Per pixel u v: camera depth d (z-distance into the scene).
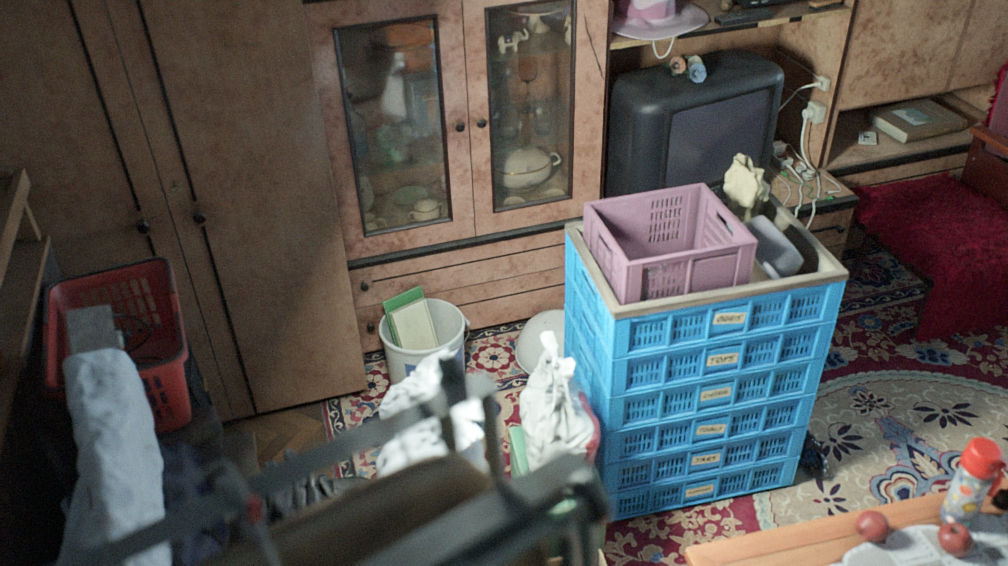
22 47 1.989
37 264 2.099
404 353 2.738
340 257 2.568
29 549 1.680
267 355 2.700
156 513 1.626
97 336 1.742
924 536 1.806
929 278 2.915
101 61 2.056
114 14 2.004
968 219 2.986
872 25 2.856
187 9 2.043
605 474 2.331
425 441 1.878
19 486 1.687
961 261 2.807
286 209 2.424
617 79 2.806
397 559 0.755
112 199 2.262
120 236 2.328
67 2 1.961
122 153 2.197
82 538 1.525
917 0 2.849
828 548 1.794
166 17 2.040
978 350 3.012
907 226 2.985
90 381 1.677
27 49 1.994
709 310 2.055
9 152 2.117
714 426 2.313
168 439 2.003
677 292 2.219
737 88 2.744
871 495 2.523
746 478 2.494
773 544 1.807
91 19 1.996
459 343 2.818
